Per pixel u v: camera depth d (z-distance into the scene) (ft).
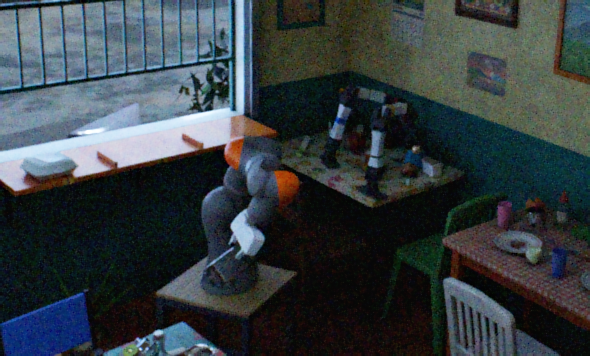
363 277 16.108
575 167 15.147
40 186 13.704
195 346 10.428
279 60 17.786
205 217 12.476
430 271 15.406
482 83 16.416
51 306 11.298
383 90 18.486
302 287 15.408
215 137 16.122
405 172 16.612
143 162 14.810
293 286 13.372
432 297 15.420
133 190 16.182
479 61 16.389
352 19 18.874
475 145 16.788
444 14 16.870
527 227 14.675
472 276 17.374
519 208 16.215
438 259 15.109
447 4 16.773
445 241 14.197
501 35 15.911
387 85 18.370
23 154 14.845
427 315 16.681
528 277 13.143
